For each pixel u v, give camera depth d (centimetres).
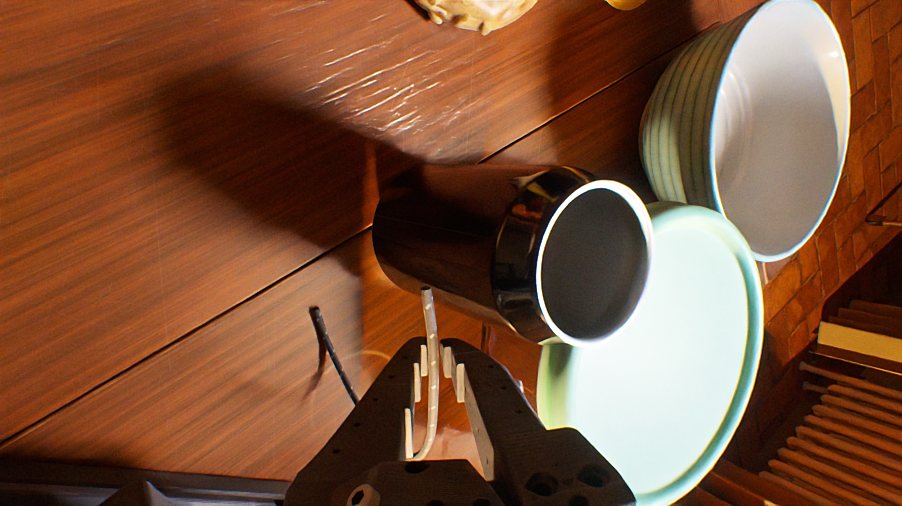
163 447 23.5
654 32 36.4
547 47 31.7
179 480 23.2
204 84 22.4
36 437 21.0
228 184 23.4
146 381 22.8
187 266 23.0
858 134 221.6
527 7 27.6
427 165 26.5
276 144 24.2
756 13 29.4
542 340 20.1
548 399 25.2
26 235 20.0
